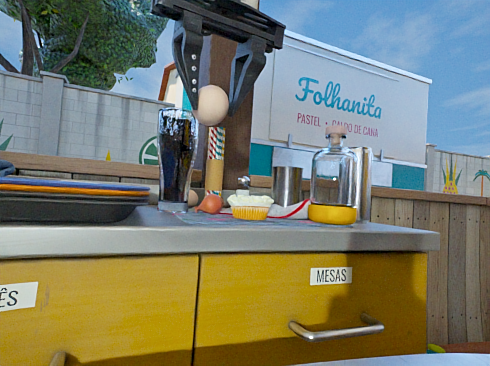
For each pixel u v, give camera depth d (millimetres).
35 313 283
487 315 1262
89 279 299
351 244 414
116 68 8219
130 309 314
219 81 821
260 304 371
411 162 4107
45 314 286
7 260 278
